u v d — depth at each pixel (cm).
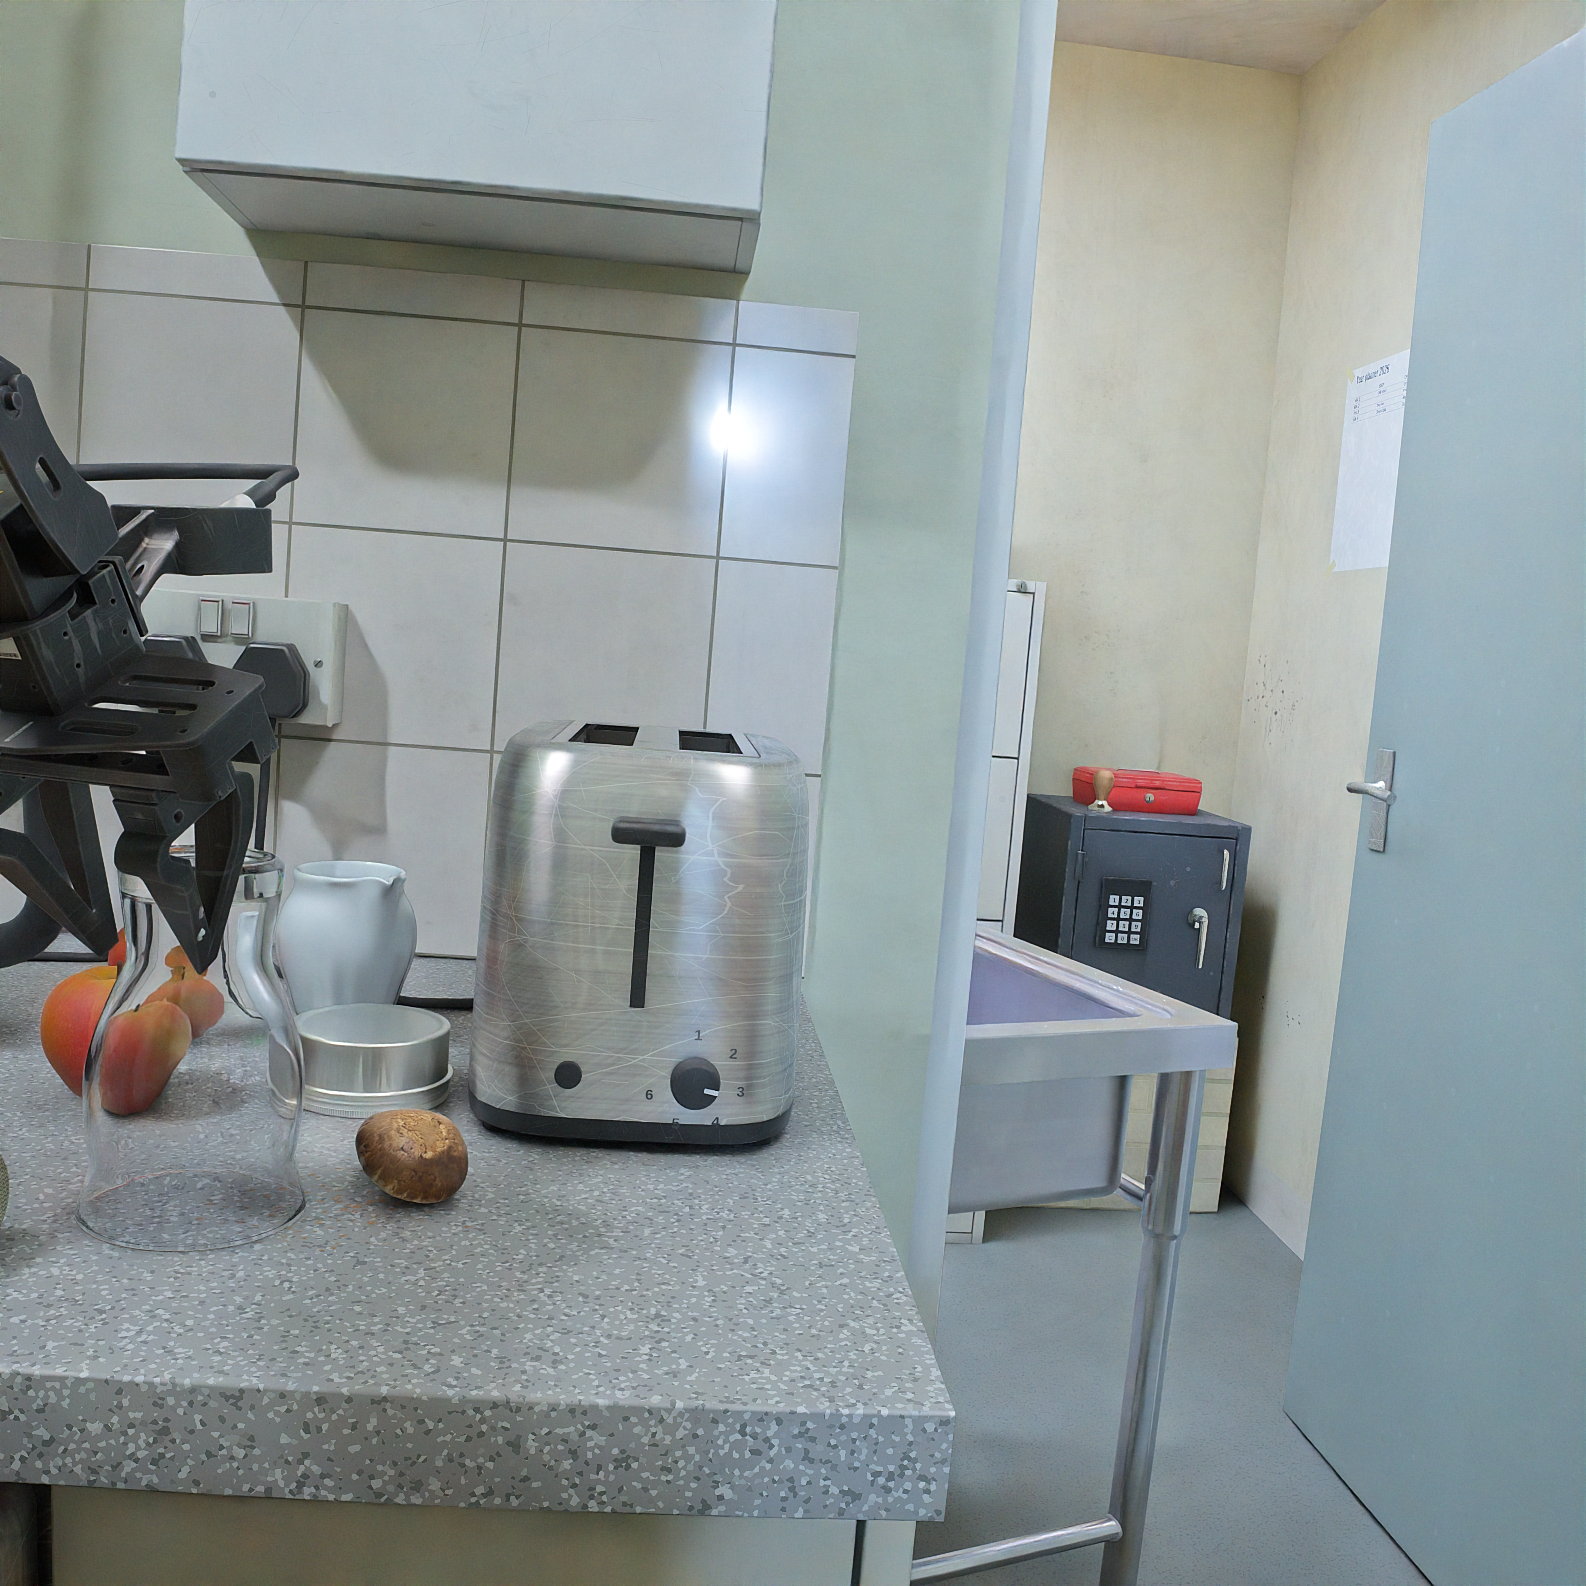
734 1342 51.0
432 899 105.4
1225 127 331.9
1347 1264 212.8
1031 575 338.9
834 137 102.8
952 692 107.7
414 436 101.9
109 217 99.1
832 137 102.8
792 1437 46.9
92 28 97.6
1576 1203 163.1
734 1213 62.8
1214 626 343.9
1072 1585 180.8
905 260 104.1
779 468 104.3
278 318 100.3
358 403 101.3
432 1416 45.8
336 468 101.7
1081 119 329.0
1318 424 313.6
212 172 87.3
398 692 103.7
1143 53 328.5
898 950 109.3
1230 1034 152.3
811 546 105.1
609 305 102.1
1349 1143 215.2
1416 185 274.7
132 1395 44.9
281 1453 45.5
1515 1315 172.3
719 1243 59.5
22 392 43.4
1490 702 187.5
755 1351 50.5
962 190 103.9
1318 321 316.5
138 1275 51.8
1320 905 297.3
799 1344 51.3
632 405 103.0
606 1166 67.1
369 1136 59.9
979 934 192.8
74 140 98.3
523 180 87.0
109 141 98.6
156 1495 49.4
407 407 101.7
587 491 103.3
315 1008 80.4
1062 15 313.3
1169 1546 190.6
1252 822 335.4
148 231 99.4
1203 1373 240.9
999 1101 149.4
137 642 50.4
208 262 99.5
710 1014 68.7
